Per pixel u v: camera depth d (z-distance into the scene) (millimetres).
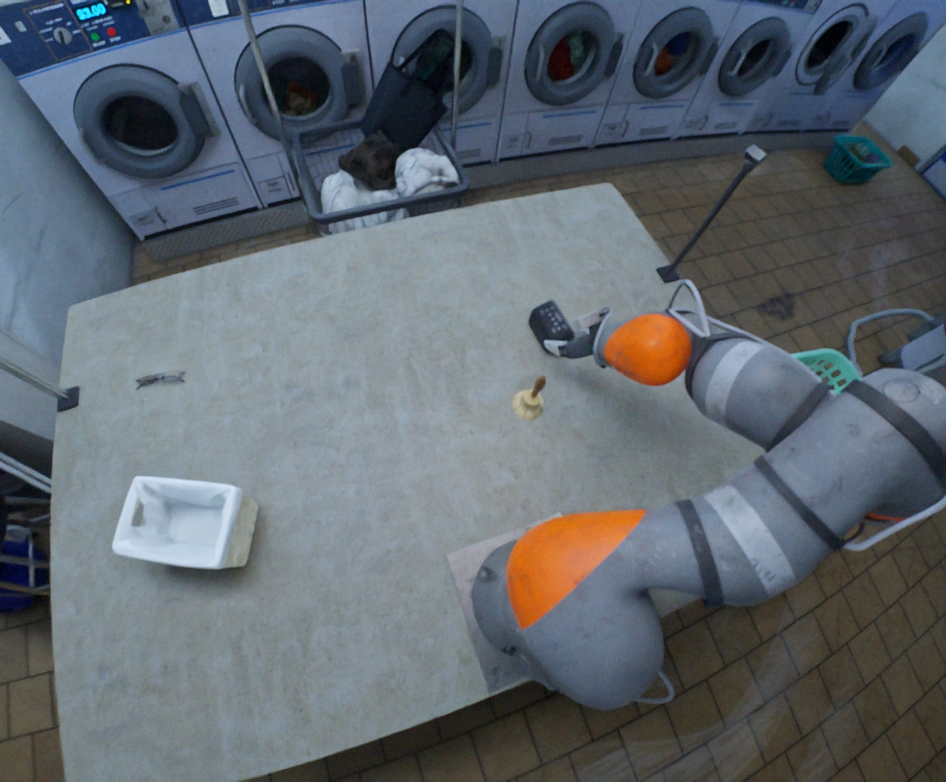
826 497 349
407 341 1080
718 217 2433
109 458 899
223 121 1574
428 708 735
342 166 1403
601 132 2303
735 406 512
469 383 1037
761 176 2685
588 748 1258
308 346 1058
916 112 2895
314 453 938
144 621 760
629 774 1222
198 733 683
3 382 1037
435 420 990
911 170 3070
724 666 1380
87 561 798
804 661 1385
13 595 1200
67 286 1461
